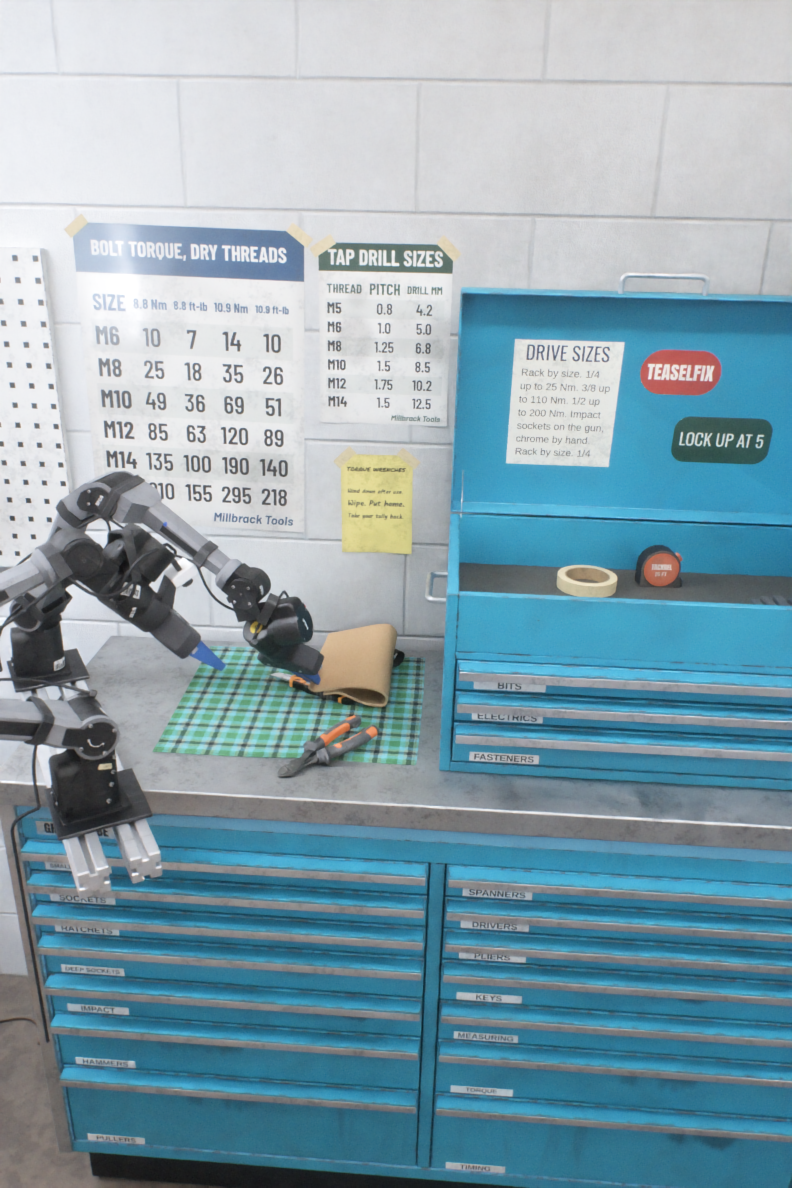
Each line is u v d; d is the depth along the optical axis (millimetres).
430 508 1800
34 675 1646
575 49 1485
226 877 1485
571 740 1411
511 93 1515
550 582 1665
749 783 1449
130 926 1505
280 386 1728
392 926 1501
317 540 1842
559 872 1436
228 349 1707
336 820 1412
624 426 1672
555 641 1377
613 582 1610
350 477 1786
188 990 1568
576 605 1353
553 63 1495
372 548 1840
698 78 1489
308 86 1532
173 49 1525
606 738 1413
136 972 1578
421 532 1820
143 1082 1651
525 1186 1715
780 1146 1631
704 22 1459
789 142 1515
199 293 1672
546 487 1737
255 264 1646
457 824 1399
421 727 1604
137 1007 1609
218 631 1936
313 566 1864
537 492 1743
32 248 1644
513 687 1411
